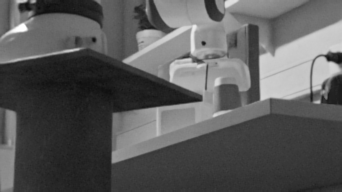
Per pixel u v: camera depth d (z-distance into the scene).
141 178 2.145
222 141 1.589
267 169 1.975
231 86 1.628
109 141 1.309
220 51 2.015
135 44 3.692
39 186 1.237
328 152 1.721
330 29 2.427
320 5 2.483
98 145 1.277
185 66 2.024
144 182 2.229
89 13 1.331
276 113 1.333
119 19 3.830
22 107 1.290
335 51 2.278
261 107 1.350
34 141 1.258
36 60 1.166
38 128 1.260
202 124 1.521
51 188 1.233
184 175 2.085
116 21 3.821
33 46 1.233
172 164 1.894
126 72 1.211
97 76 1.235
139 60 3.194
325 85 1.516
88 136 1.266
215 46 1.991
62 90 1.267
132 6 3.739
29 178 1.249
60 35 1.262
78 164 1.248
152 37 3.194
